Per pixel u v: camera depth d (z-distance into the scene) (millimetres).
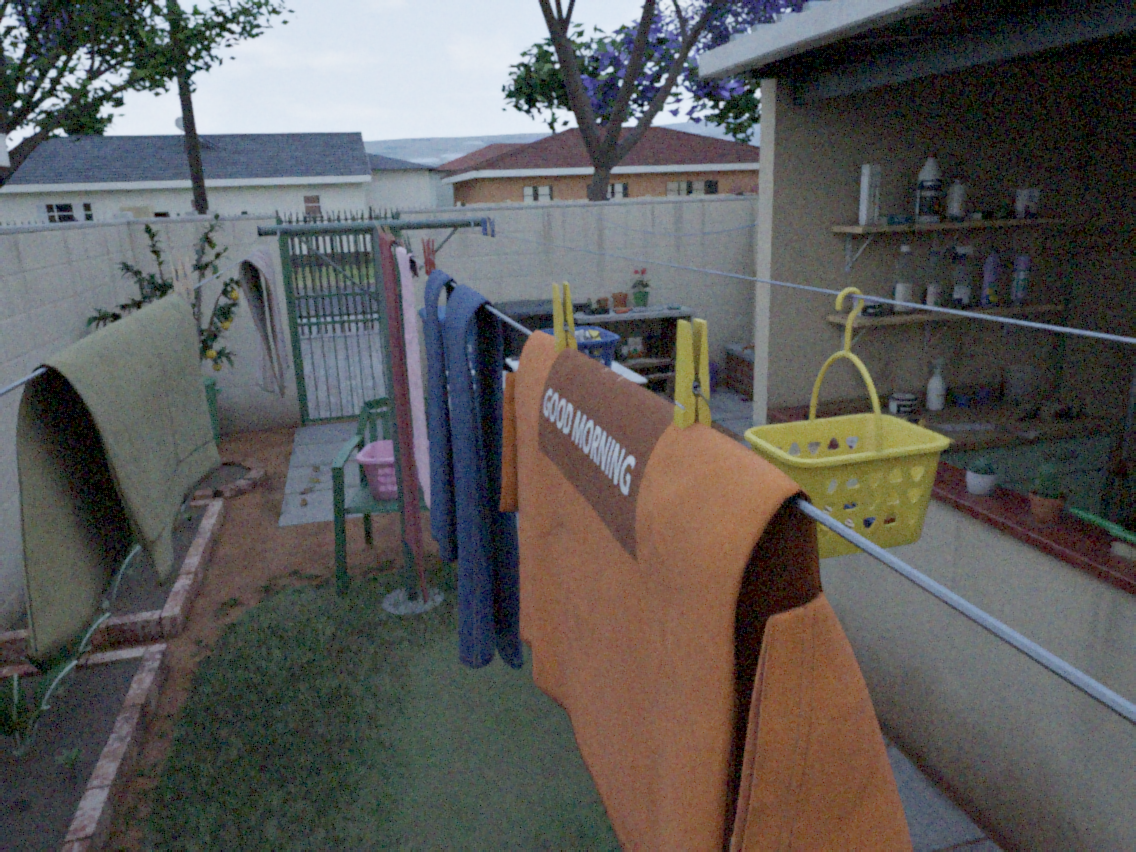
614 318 7107
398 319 2662
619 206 7449
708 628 339
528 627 765
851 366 3529
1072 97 3490
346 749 2890
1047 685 2186
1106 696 187
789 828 314
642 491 414
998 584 2321
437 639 3597
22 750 2795
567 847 2417
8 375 3931
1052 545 2085
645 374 7919
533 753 2833
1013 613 2277
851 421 1069
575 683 606
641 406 454
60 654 3084
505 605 1140
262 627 3756
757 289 3440
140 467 803
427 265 1589
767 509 316
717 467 357
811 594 341
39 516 682
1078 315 3780
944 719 2607
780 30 2575
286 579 4241
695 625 351
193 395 1111
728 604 322
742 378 7690
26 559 672
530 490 670
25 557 671
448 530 1404
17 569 3808
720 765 340
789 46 2545
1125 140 3613
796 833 317
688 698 363
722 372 8133
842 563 3083
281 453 6433
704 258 7786
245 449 6577
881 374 3579
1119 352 3897
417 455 2331
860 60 2747
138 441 807
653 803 458
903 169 3364
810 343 3449
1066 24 1978
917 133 3341
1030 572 2203
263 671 3379
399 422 2949
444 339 6418
